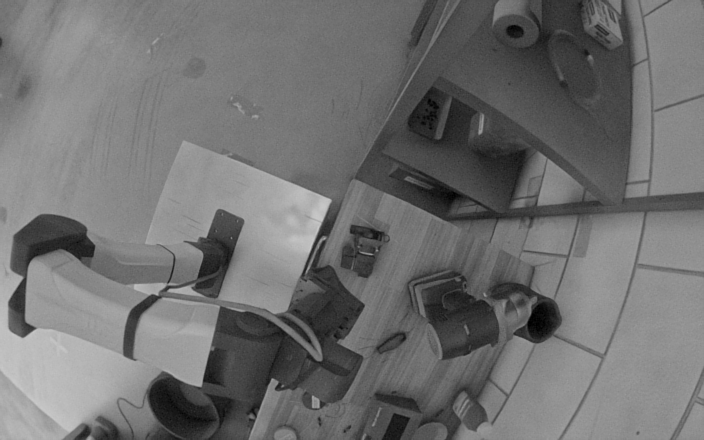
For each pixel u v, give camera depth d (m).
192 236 0.553
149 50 1.323
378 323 0.630
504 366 0.641
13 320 0.118
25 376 1.251
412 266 0.633
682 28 0.259
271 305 0.578
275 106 1.445
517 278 0.667
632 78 0.440
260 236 0.570
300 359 0.250
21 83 1.148
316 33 1.447
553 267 0.615
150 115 1.357
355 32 1.472
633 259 0.384
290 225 0.576
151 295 0.210
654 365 0.266
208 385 0.198
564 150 0.409
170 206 0.545
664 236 0.322
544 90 0.402
